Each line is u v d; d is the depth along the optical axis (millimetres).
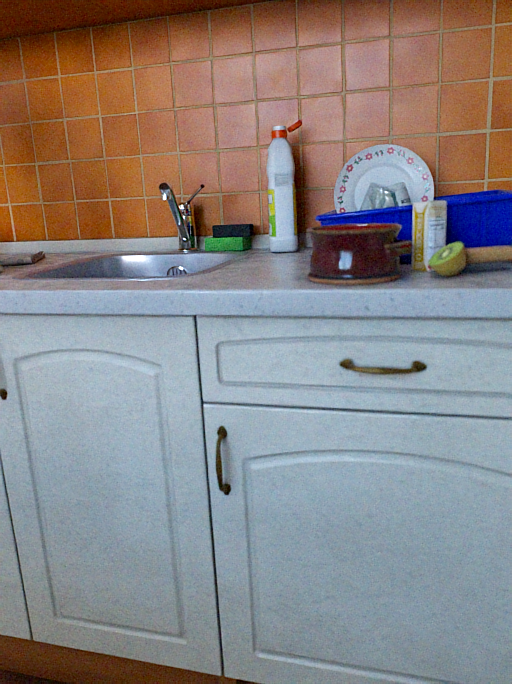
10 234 1594
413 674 939
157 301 869
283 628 985
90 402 972
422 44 1210
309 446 885
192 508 972
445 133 1242
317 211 1355
